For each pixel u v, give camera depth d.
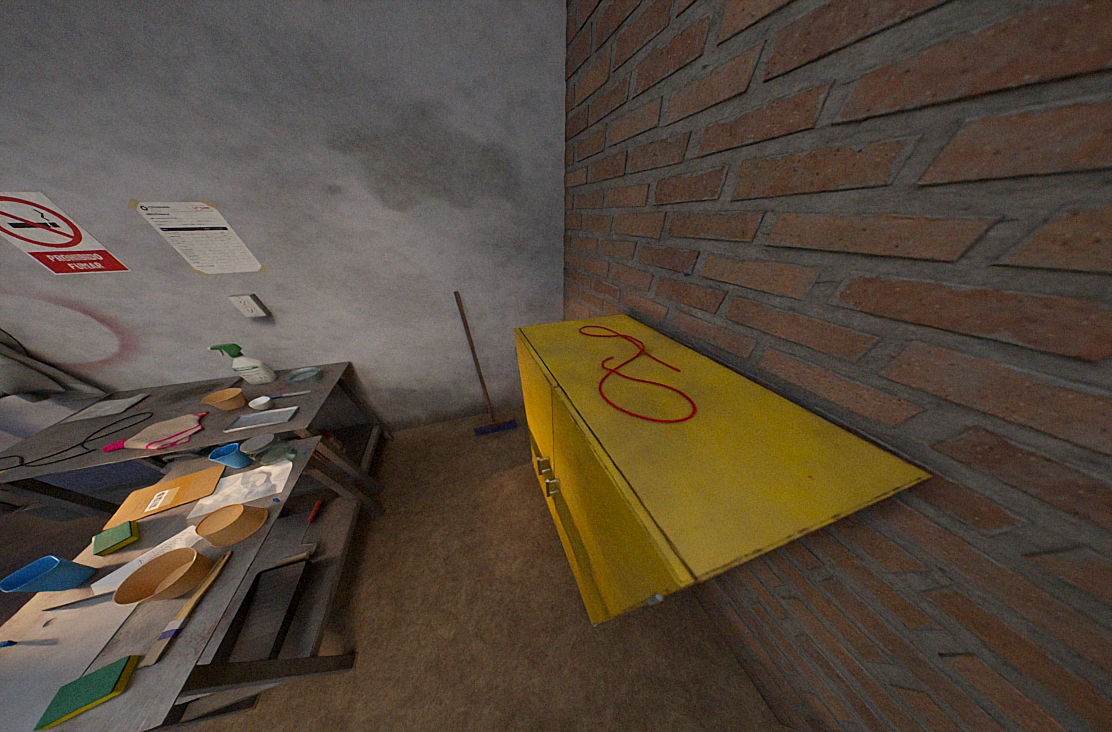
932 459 0.377
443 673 0.909
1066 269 0.260
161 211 0.905
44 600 0.580
